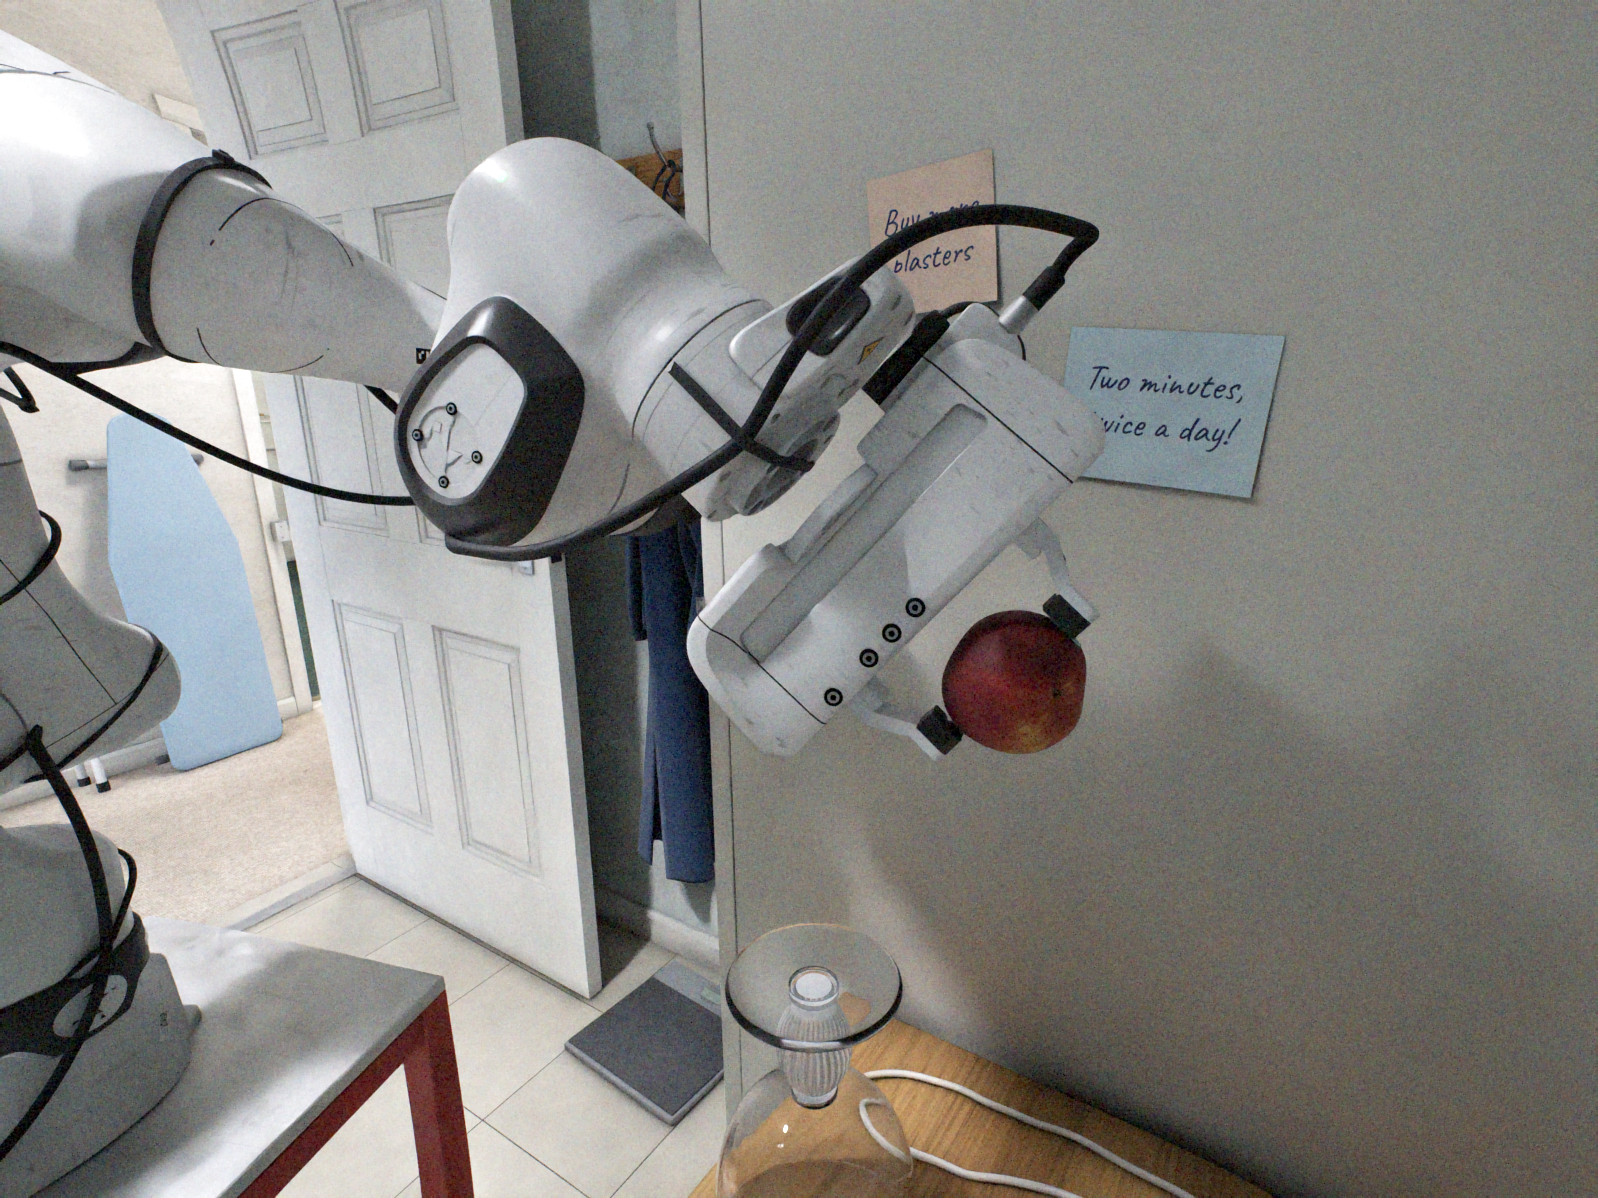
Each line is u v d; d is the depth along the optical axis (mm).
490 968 1895
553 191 347
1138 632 464
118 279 414
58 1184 683
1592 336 345
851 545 357
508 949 1917
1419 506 382
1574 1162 422
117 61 2670
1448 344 364
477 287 365
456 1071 880
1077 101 418
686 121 544
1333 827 433
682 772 1556
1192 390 420
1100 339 438
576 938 1758
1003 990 570
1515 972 409
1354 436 389
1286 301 391
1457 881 410
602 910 2054
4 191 406
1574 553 360
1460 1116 438
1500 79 344
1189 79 391
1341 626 410
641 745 1857
